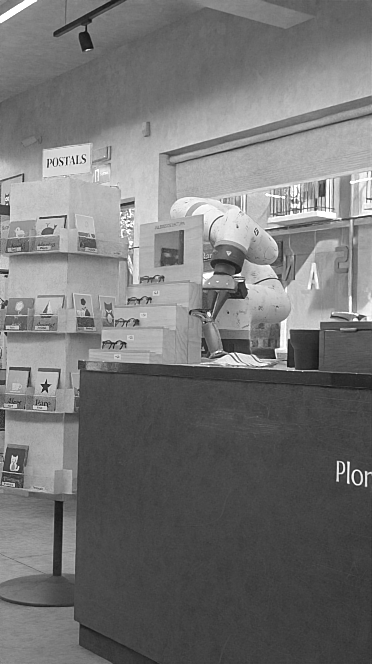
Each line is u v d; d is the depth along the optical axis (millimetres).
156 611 2739
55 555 3795
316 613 2207
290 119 6430
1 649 3072
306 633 2233
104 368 3003
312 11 6175
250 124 6718
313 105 6196
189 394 2638
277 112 6485
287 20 6269
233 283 2912
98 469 3027
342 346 2241
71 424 3641
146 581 2786
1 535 4880
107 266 3811
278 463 2328
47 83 9279
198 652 2571
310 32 6240
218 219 3242
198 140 7220
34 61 8664
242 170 6980
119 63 8190
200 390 2597
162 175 7671
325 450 2197
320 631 2195
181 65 7431
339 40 6020
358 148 6033
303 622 2242
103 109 8390
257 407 2399
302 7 6125
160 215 7658
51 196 3674
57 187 3657
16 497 6089
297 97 6324
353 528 2119
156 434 2765
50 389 3619
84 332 3626
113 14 7393
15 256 3773
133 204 8215
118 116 8180
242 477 2440
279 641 2308
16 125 9821
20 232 3739
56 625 3342
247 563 2414
